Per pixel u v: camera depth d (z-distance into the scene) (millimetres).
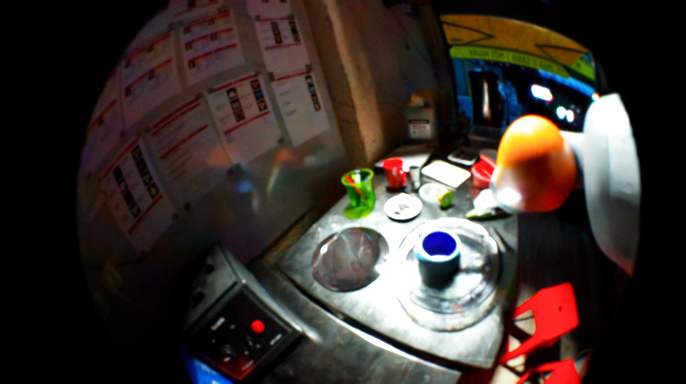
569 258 775
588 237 742
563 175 105
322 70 675
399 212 595
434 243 451
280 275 744
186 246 399
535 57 1443
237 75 405
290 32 470
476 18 1265
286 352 319
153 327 228
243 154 521
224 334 231
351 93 697
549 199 132
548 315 373
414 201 632
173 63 194
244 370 229
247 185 561
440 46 1594
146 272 259
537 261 950
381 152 970
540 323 385
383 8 837
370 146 881
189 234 407
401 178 713
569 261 758
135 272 218
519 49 1592
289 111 616
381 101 1084
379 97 1058
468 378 570
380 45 938
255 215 608
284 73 541
